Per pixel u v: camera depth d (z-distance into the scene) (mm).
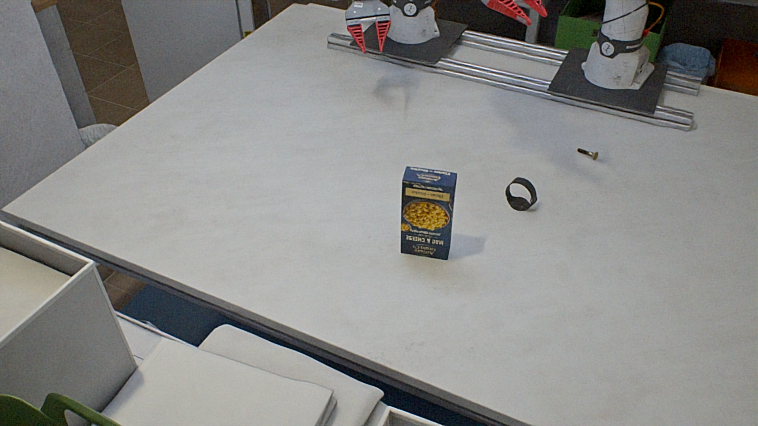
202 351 1000
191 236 1437
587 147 1691
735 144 1700
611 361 1183
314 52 2092
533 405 1115
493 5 1163
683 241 1422
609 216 1485
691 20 3040
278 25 2243
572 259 1381
